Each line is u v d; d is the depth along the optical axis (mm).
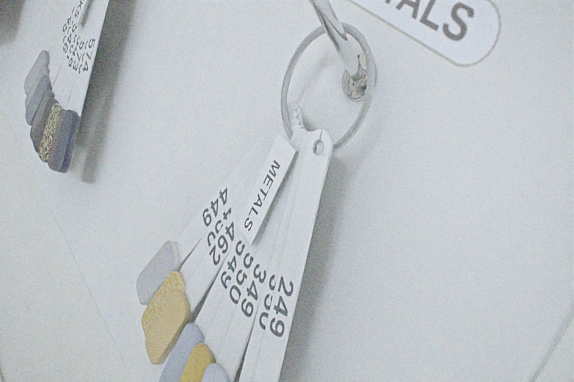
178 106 264
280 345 171
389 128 185
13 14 422
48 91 314
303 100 212
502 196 156
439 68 176
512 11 164
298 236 174
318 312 191
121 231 277
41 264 362
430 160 173
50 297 347
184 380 198
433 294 165
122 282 269
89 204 302
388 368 170
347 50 179
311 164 176
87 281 290
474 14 172
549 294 144
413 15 186
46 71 326
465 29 173
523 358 146
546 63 155
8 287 388
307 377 189
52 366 332
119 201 283
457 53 173
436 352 161
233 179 211
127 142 288
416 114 179
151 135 275
